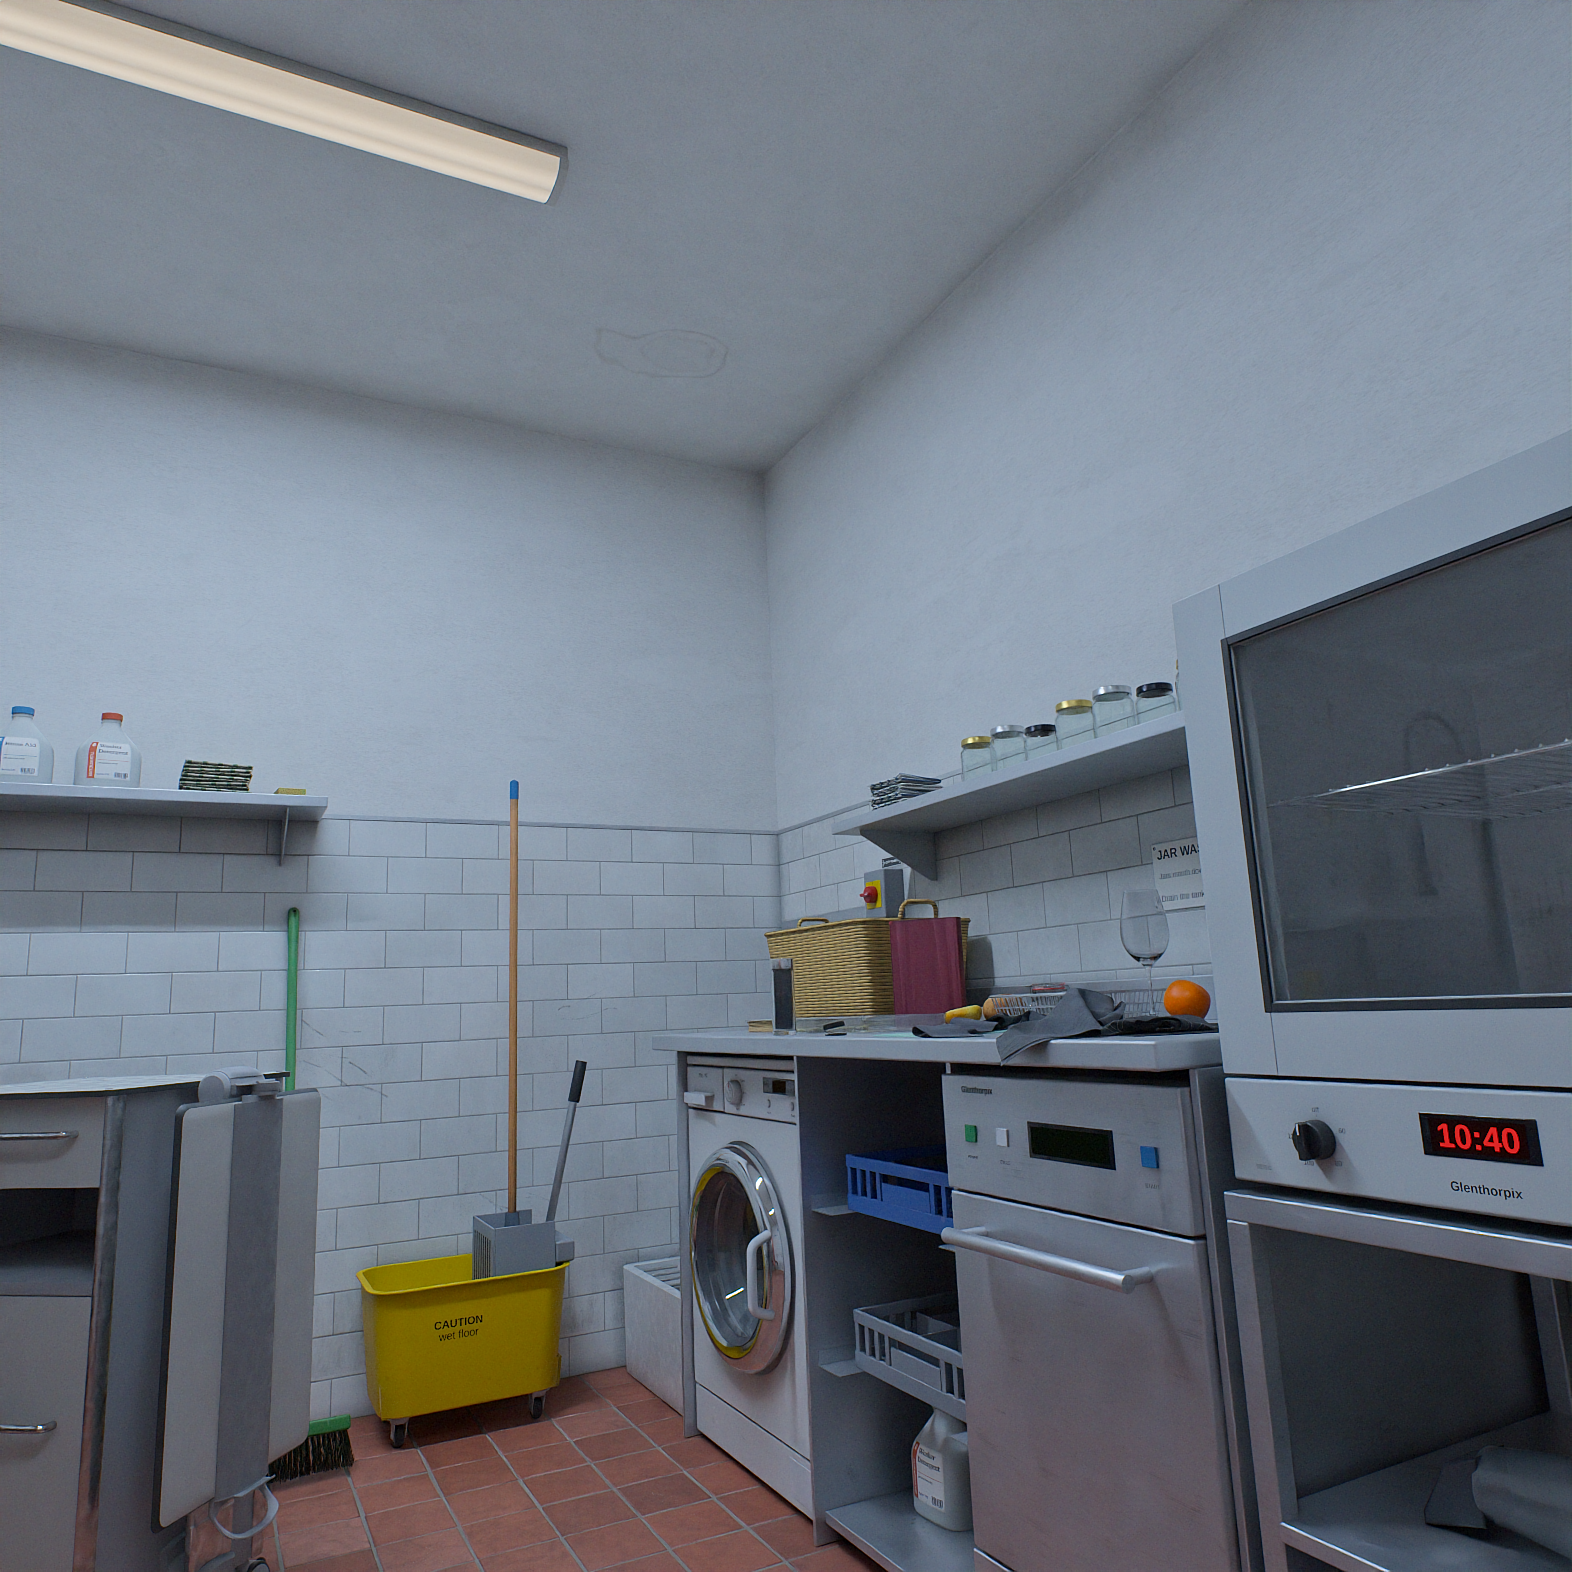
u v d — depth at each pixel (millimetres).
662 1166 3254
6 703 2728
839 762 3307
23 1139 1659
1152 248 2280
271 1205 1820
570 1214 3110
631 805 3423
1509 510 1038
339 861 3007
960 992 2288
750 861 3570
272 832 2944
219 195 2463
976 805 2476
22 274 2691
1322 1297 1336
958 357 2870
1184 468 2174
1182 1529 1274
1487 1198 1024
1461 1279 1454
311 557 3125
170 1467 1593
